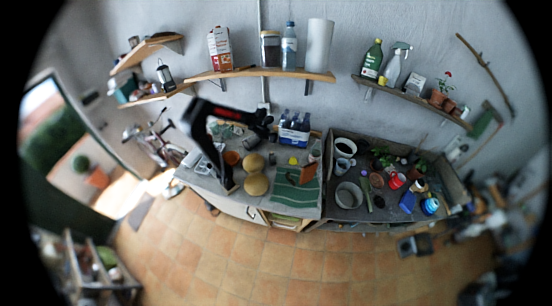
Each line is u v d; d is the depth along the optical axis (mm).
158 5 266
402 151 760
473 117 329
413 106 530
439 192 531
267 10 378
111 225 701
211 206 1267
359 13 309
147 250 737
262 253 993
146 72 667
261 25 435
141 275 506
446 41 195
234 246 1015
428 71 355
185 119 268
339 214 522
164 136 1443
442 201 475
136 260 596
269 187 584
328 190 616
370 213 511
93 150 922
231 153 686
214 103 315
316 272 858
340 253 973
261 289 738
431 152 677
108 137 708
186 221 1118
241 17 410
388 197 564
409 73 416
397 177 557
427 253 723
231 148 767
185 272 720
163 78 507
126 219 886
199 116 273
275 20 415
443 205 453
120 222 817
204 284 686
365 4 268
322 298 669
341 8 316
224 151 746
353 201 562
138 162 1213
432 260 636
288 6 356
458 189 415
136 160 1176
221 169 447
